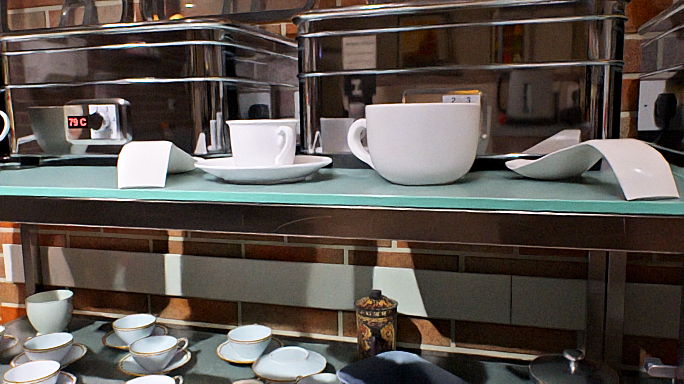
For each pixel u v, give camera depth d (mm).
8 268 1524
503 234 469
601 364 636
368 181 598
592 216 447
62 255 1465
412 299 1208
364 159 616
